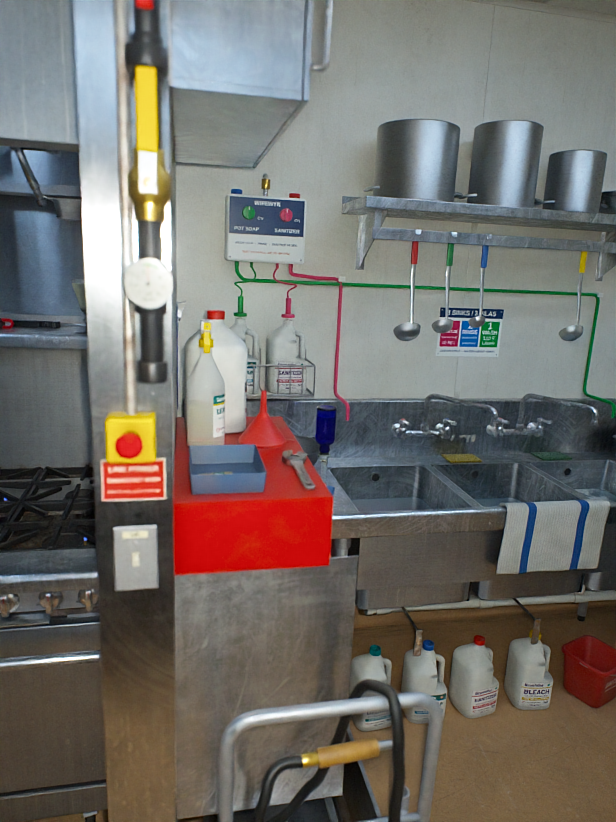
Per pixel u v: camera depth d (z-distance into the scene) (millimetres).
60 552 1524
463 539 1975
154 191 789
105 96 832
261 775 1261
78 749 1599
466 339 2603
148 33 761
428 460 2559
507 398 2686
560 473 2651
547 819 1864
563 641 2784
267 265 2352
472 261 2525
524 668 2287
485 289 2539
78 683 1553
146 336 855
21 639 1491
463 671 2260
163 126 856
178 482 1133
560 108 2448
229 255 2216
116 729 1074
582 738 2201
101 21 809
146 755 1100
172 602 1037
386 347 2538
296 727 1250
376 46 2243
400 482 2493
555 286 2636
